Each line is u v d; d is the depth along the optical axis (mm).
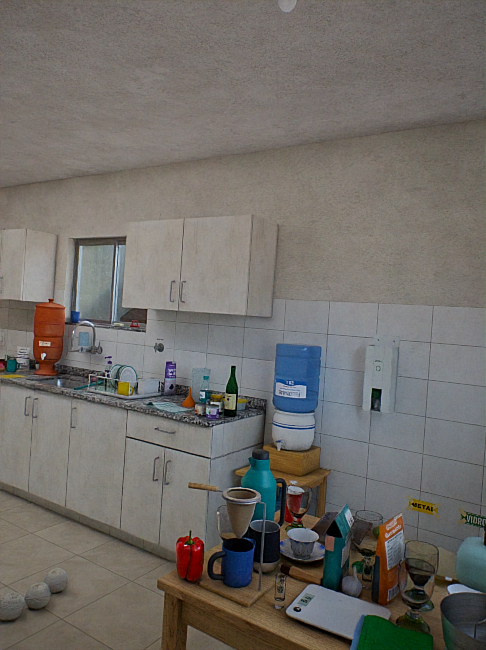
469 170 2677
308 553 1535
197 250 3247
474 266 2651
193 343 3652
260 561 1333
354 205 3020
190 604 1353
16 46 2208
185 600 1324
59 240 4523
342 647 1142
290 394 2908
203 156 3593
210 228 3194
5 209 4993
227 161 3538
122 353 4044
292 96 2525
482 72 2168
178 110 2796
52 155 3811
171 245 3368
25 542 3155
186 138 3241
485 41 1934
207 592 1330
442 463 2706
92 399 3329
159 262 3423
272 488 1547
